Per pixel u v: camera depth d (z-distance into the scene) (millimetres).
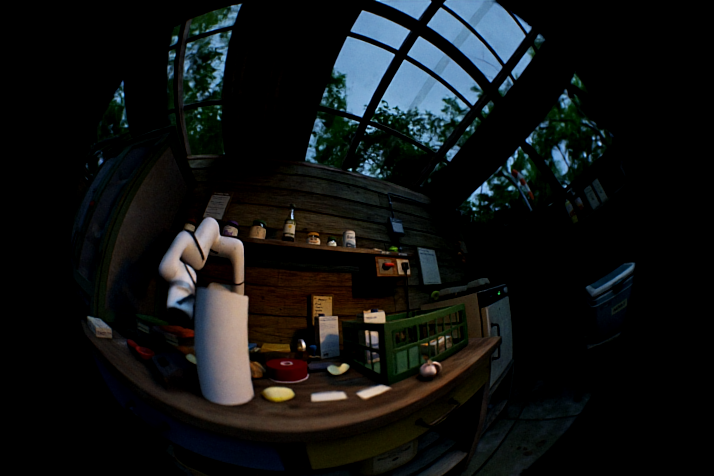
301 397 239
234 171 932
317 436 129
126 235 192
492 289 628
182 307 199
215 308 208
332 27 324
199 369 147
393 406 197
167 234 426
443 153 1207
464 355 361
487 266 1369
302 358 481
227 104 658
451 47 308
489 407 421
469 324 620
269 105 801
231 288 513
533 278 837
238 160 977
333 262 883
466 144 1182
